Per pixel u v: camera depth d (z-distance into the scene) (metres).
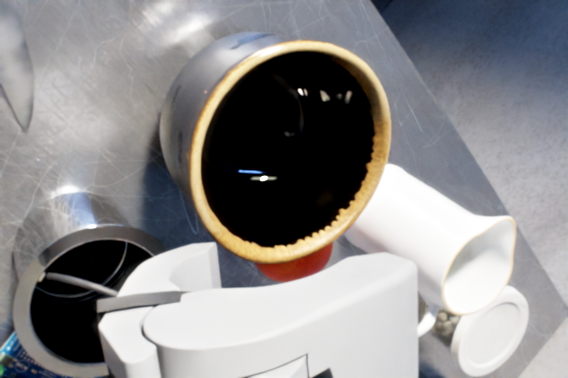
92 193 0.364
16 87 0.325
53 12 0.324
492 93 0.985
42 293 0.371
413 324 0.266
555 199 0.802
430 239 0.387
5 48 0.315
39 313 0.343
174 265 0.256
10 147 0.336
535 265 0.605
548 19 1.006
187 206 0.401
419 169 0.487
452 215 0.395
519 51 1.004
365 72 0.322
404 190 0.428
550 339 0.697
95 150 0.360
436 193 0.426
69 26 0.330
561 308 0.656
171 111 0.328
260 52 0.295
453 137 0.493
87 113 0.351
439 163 0.495
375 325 0.228
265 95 0.386
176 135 0.320
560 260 0.747
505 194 0.856
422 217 0.401
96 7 0.334
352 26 0.415
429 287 0.387
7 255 0.355
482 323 0.494
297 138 0.400
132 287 0.236
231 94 0.376
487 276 0.414
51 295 0.374
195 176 0.296
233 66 0.303
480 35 1.086
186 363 0.192
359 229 0.443
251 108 0.386
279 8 0.386
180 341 0.194
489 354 0.514
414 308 0.266
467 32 1.113
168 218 0.398
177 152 0.320
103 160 0.365
